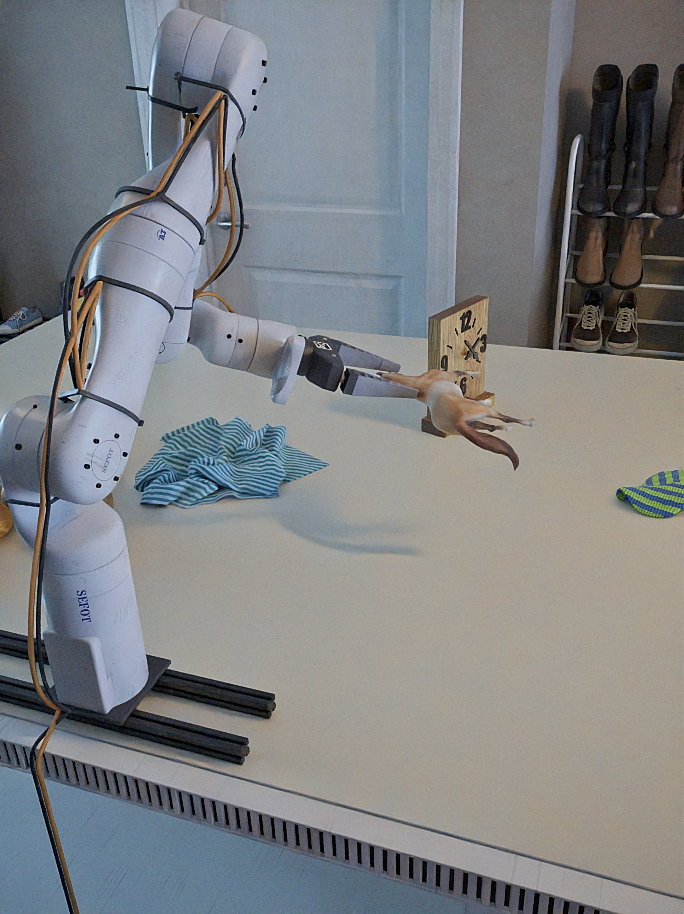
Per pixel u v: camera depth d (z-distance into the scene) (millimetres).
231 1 2699
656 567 1147
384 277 2931
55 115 2883
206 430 1512
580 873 748
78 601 841
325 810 816
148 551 1220
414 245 2837
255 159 2899
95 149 2887
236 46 846
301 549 1212
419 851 773
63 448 757
